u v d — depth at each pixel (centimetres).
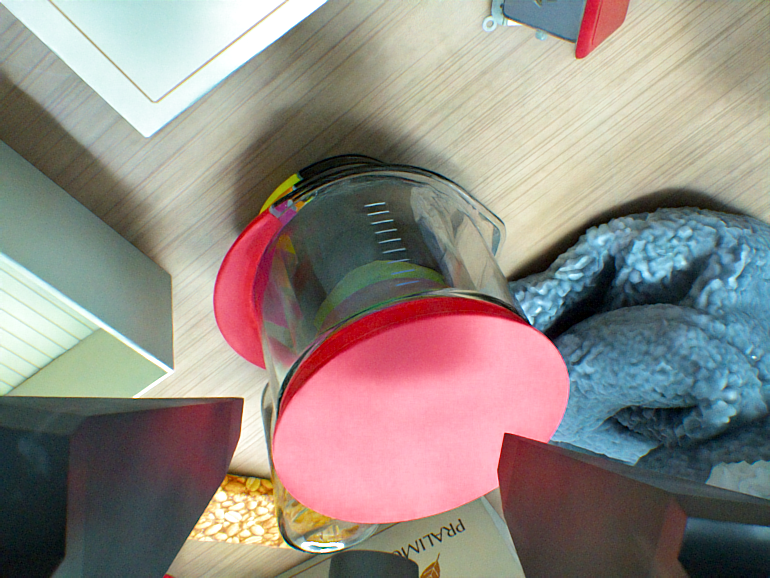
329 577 7.8
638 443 36.6
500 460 17.3
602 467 12.1
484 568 39.8
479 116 29.2
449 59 27.3
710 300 30.5
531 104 29.5
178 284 30.5
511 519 15.6
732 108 32.2
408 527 44.1
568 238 34.5
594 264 33.1
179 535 13.8
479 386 20.7
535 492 14.5
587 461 12.8
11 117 24.6
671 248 31.9
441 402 20.7
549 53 28.2
